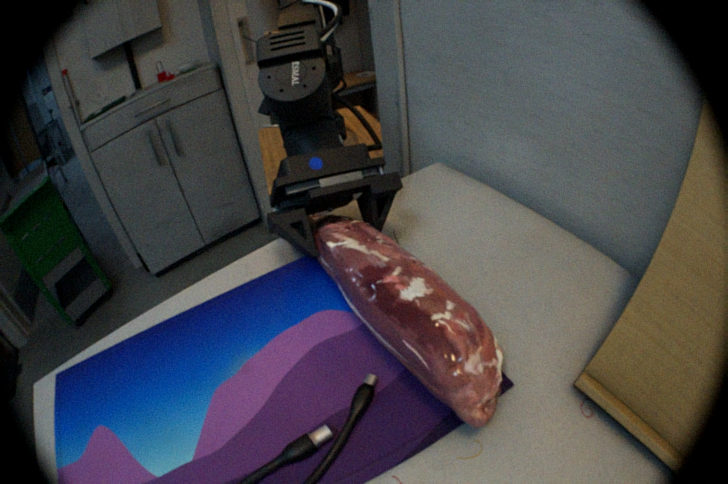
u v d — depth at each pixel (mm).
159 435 219
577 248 329
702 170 133
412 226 383
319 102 275
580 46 237
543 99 314
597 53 226
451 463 197
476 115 410
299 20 312
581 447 182
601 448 176
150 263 1484
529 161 377
